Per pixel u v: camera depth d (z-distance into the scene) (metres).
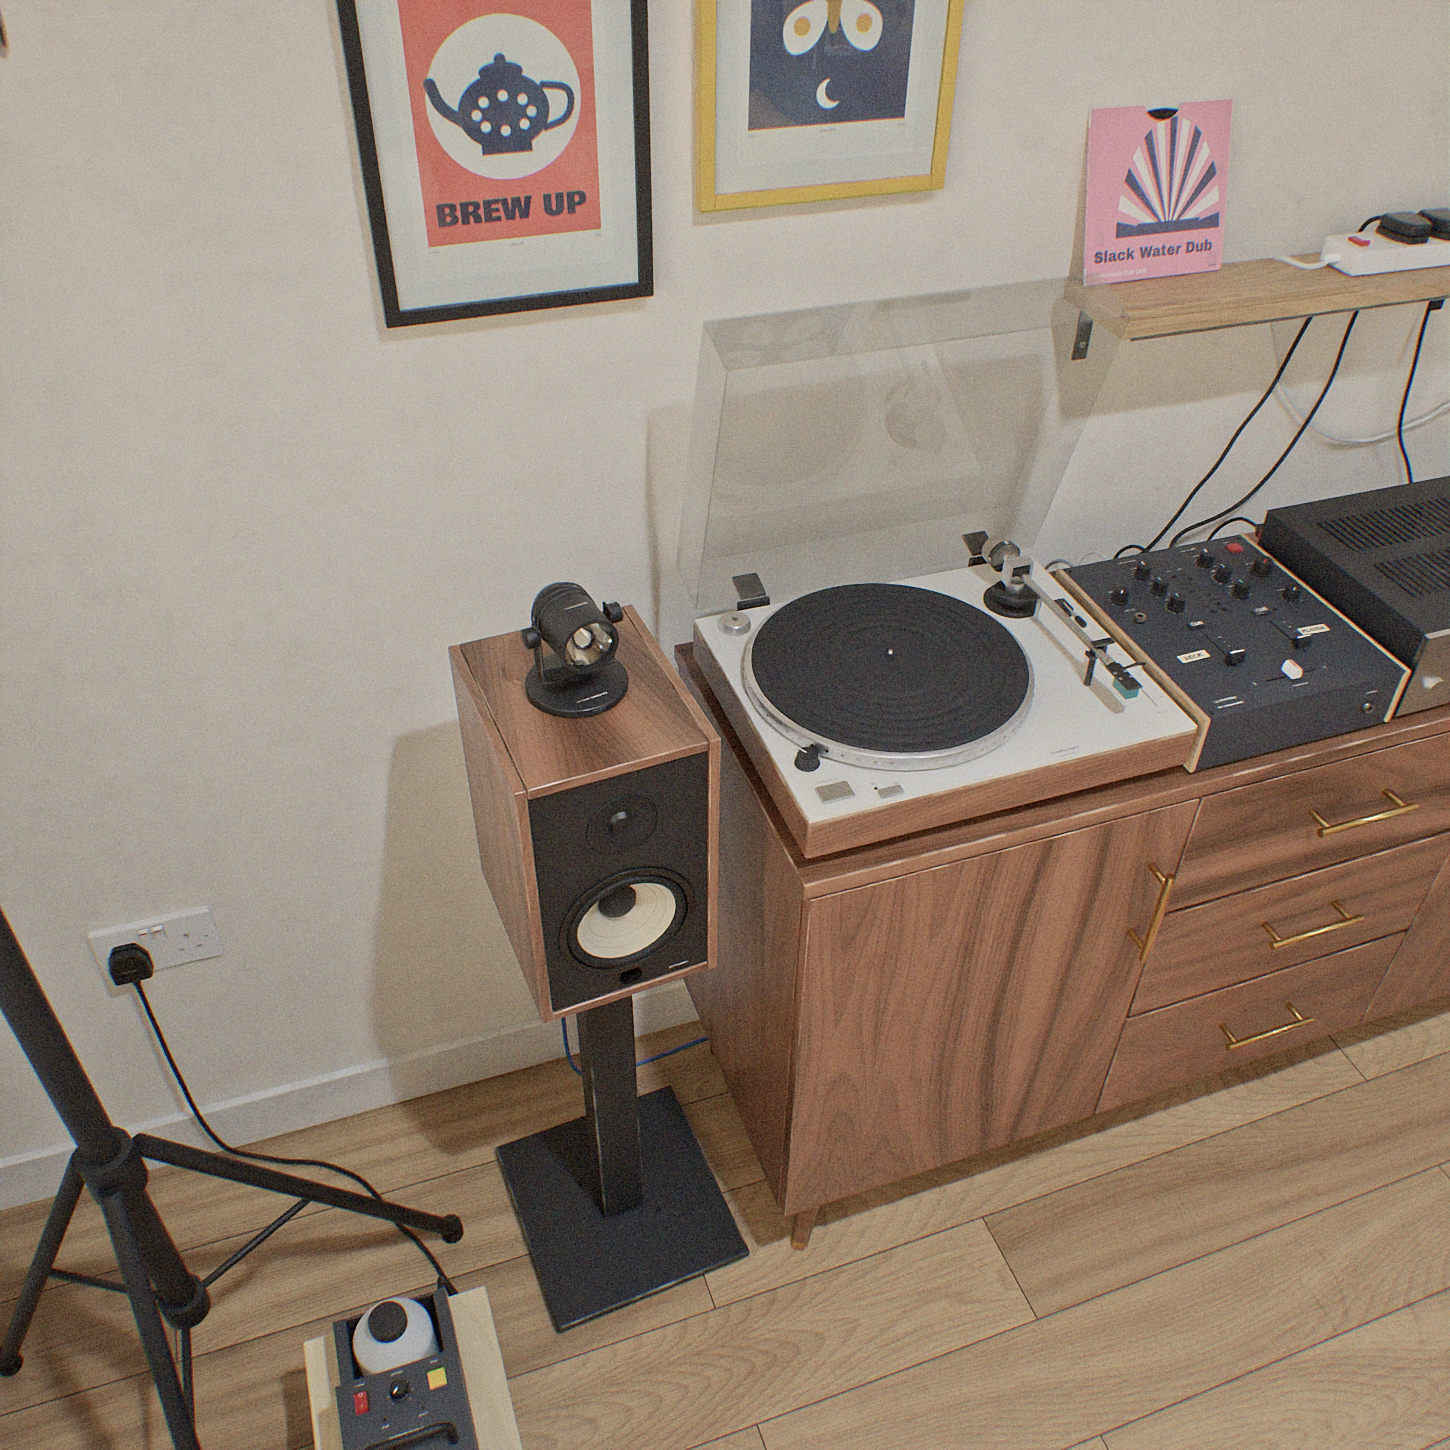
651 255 1.293
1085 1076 1.715
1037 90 1.349
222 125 1.113
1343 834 1.562
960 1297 1.767
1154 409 1.673
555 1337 1.715
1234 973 1.682
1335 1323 1.743
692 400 1.436
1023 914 1.428
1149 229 1.454
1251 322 1.451
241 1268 1.779
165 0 1.042
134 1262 1.232
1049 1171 1.917
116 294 1.167
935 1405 1.655
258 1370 1.672
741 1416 1.641
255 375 1.255
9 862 1.498
